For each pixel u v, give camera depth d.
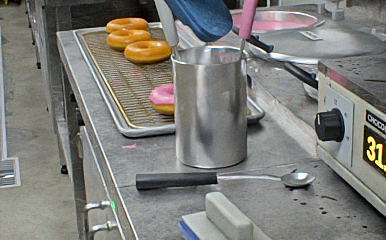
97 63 1.405
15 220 2.828
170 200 0.868
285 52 1.324
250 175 0.891
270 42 1.386
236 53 0.973
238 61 0.916
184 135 0.948
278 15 1.750
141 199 0.873
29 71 4.813
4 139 3.653
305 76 1.079
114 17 3.144
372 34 1.452
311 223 0.802
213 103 0.919
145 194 0.885
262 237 0.733
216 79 0.909
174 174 0.891
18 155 3.452
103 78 1.313
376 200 0.794
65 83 2.349
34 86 4.491
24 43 5.553
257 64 1.322
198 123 0.930
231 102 0.926
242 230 0.706
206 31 0.533
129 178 0.930
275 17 1.753
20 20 6.362
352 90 0.822
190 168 0.954
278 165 0.954
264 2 2.533
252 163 0.962
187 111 0.933
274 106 1.153
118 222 1.240
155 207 0.852
